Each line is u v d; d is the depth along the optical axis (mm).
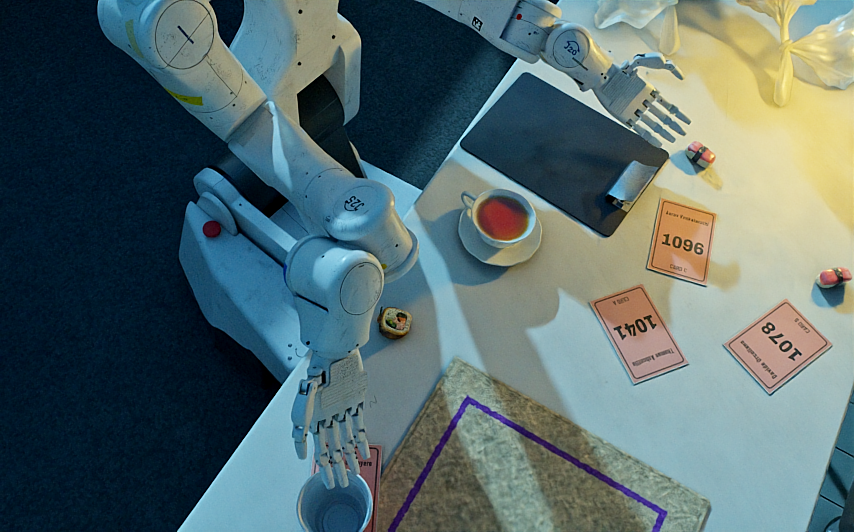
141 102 2268
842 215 1278
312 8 1003
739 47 1455
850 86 1419
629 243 1235
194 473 1757
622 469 1054
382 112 2288
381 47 2413
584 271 1206
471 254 1213
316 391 826
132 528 1694
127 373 1865
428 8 2504
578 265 1211
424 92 2332
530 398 1097
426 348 1132
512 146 1315
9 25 2392
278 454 1048
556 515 1020
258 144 990
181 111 2258
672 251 1228
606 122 1349
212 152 2191
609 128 1343
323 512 1010
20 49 2347
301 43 1046
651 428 1088
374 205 788
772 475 1063
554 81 1394
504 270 1201
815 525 1759
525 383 1113
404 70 2371
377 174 1719
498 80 2367
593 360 1134
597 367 1129
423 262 1202
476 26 1210
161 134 2214
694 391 1117
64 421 1802
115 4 793
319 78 1237
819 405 1115
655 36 1460
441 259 1206
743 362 1141
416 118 2282
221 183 1584
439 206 1254
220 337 1778
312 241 816
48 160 2155
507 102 1362
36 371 1857
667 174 1304
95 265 2002
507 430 1073
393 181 1711
